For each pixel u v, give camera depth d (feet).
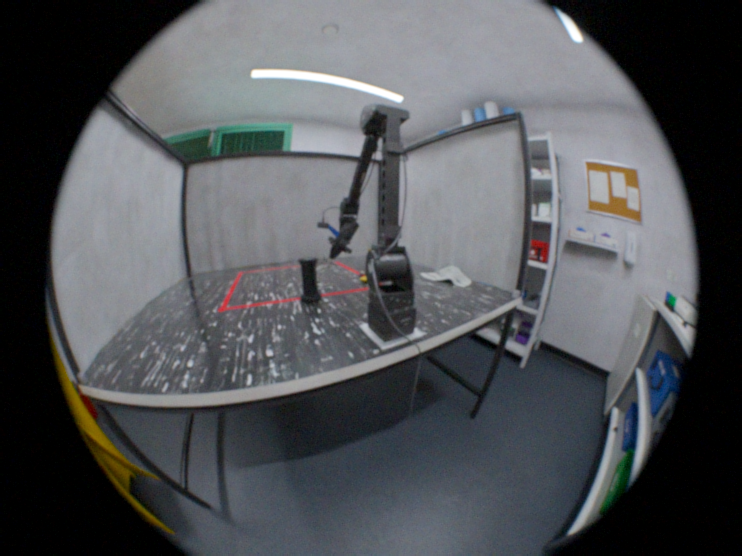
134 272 1.410
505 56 1.799
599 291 3.066
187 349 1.092
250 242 4.135
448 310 2.011
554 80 1.654
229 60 1.806
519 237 2.360
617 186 1.909
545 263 3.779
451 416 3.261
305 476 2.035
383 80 3.999
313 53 2.569
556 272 4.208
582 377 3.131
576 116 2.168
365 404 3.712
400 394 3.985
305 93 4.418
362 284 2.892
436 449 2.574
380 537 1.099
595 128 1.784
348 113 6.122
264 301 2.174
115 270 0.987
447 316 1.873
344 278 3.199
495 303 2.163
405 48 2.499
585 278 3.480
